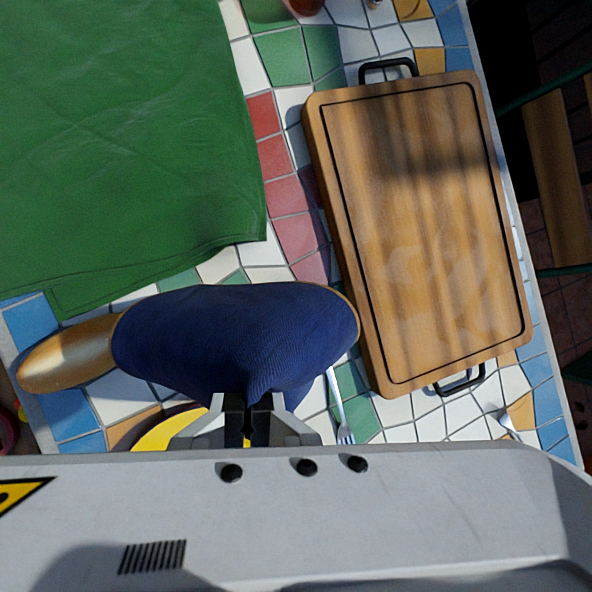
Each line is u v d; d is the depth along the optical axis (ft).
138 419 1.238
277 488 0.263
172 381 0.670
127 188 1.196
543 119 2.215
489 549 0.223
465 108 1.472
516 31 3.606
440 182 1.445
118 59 1.195
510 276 1.547
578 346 5.021
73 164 1.164
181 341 0.630
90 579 0.192
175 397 1.270
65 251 1.161
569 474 0.288
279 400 0.445
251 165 1.319
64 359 1.044
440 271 1.451
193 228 1.244
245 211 1.255
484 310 1.513
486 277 1.513
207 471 0.276
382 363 1.387
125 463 0.280
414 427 1.543
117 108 1.196
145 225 1.225
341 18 1.418
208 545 0.215
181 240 1.250
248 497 0.253
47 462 0.277
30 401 1.155
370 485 0.271
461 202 1.474
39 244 1.139
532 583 0.210
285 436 0.365
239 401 0.439
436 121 1.436
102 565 0.200
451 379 1.583
